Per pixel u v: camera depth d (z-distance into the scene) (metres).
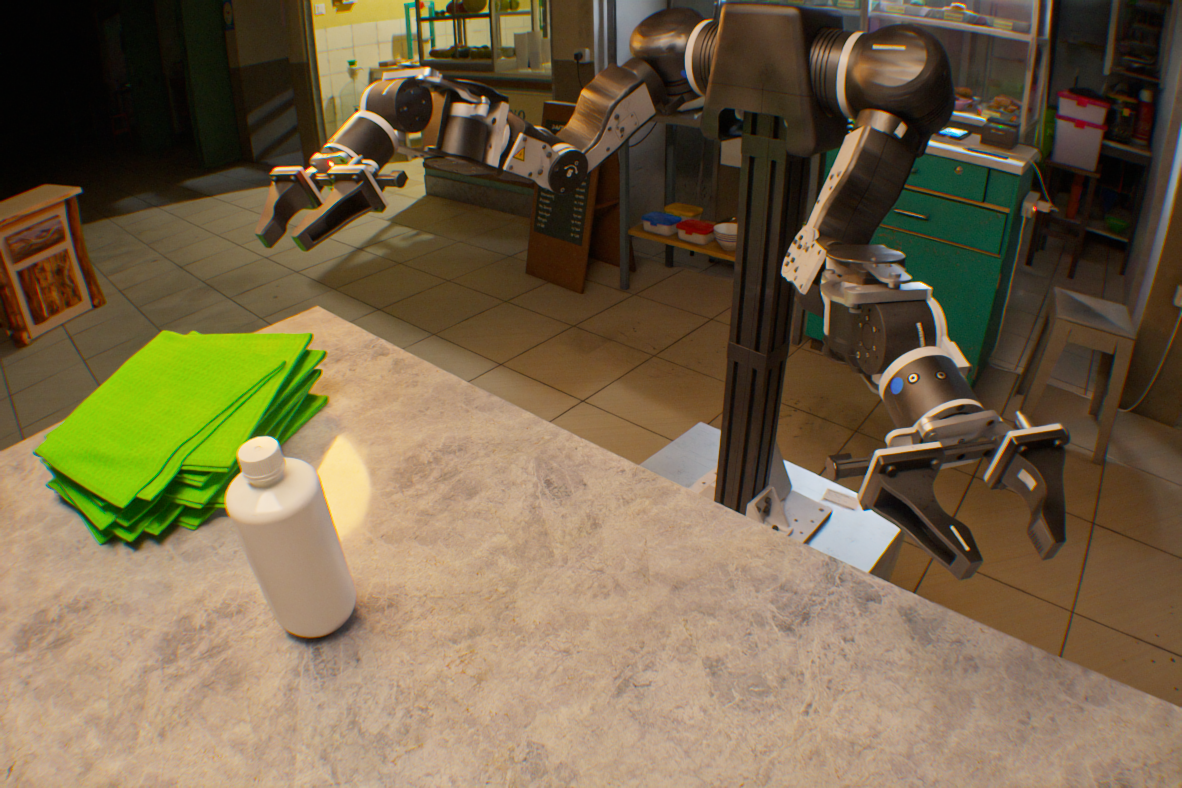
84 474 0.575
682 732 0.441
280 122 6.092
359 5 5.095
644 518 0.634
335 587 0.489
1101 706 0.414
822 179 2.837
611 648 0.506
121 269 3.654
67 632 0.479
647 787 0.404
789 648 0.500
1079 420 2.141
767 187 0.797
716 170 3.150
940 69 0.595
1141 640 1.316
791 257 0.692
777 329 0.896
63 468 0.581
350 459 0.714
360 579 0.565
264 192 4.975
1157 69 3.236
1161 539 1.598
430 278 3.274
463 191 4.342
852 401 2.286
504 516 0.638
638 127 0.834
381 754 0.421
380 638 0.511
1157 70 2.968
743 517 0.632
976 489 1.861
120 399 0.677
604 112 0.795
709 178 3.716
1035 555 1.611
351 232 3.951
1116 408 1.827
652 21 0.809
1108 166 4.068
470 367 2.520
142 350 0.752
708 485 1.152
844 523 1.095
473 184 4.255
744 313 0.895
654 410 2.260
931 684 0.459
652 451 2.067
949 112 0.657
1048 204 1.964
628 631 0.521
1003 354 2.563
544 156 0.762
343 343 0.947
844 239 0.680
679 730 0.442
